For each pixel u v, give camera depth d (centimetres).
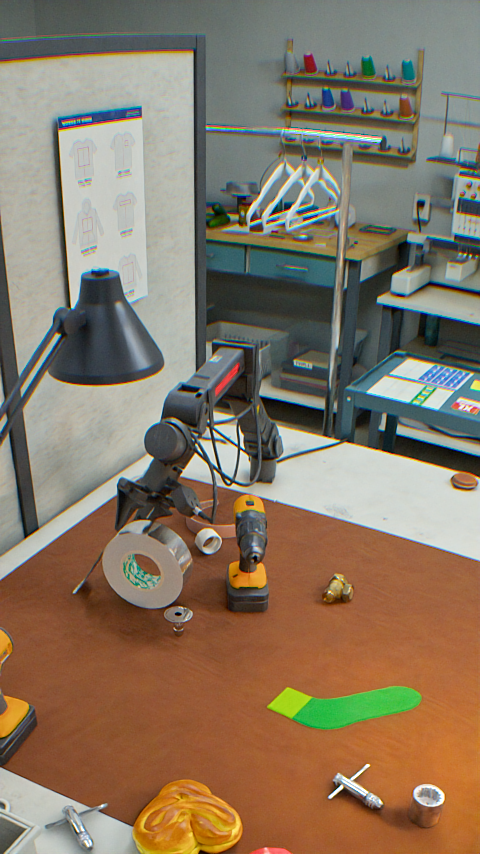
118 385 188.8
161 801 122.8
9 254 142.4
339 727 139.4
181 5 314.5
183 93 158.8
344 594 161.3
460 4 264.5
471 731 139.4
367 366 412.1
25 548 177.6
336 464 204.5
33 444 172.4
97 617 160.2
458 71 288.9
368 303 388.7
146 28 330.3
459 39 277.3
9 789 130.7
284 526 183.1
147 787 130.8
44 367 98.4
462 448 353.1
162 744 137.1
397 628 158.2
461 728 139.8
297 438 214.6
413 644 155.0
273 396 384.6
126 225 164.0
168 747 136.6
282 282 402.0
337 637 156.1
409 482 198.8
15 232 140.9
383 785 131.1
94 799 129.1
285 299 407.8
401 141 324.6
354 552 176.2
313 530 182.1
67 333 98.3
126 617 160.2
